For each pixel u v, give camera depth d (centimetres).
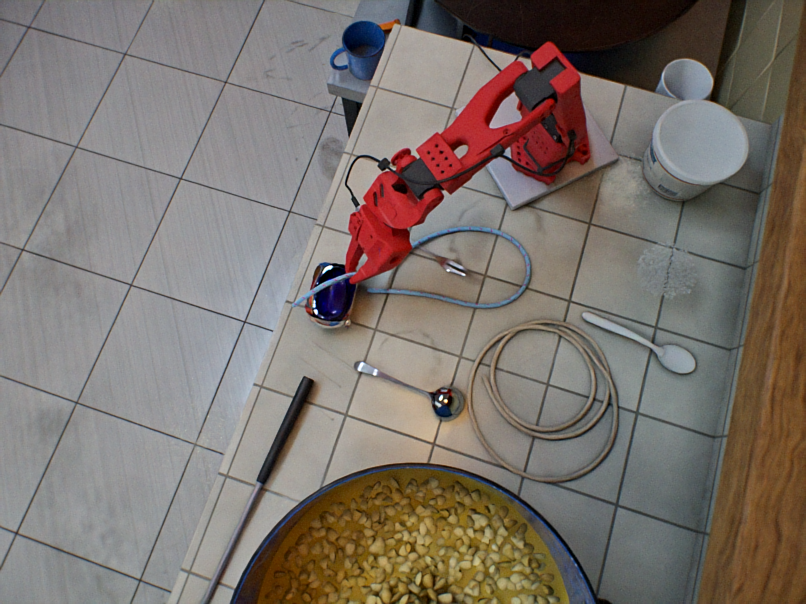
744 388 20.0
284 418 70.4
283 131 179.6
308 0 192.3
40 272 168.6
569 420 71.5
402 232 64.9
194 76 185.2
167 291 166.6
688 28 116.8
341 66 113.0
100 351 162.5
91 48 188.5
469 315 75.1
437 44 85.8
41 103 183.3
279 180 175.3
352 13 190.7
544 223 78.3
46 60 187.5
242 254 169.2
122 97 183.5
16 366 161.5
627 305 75.2
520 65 56.8
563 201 79.1
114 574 147.2
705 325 74.3
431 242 77.7
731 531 18.1
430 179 58.2
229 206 173.2
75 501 152.0
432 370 73.3
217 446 155.2
